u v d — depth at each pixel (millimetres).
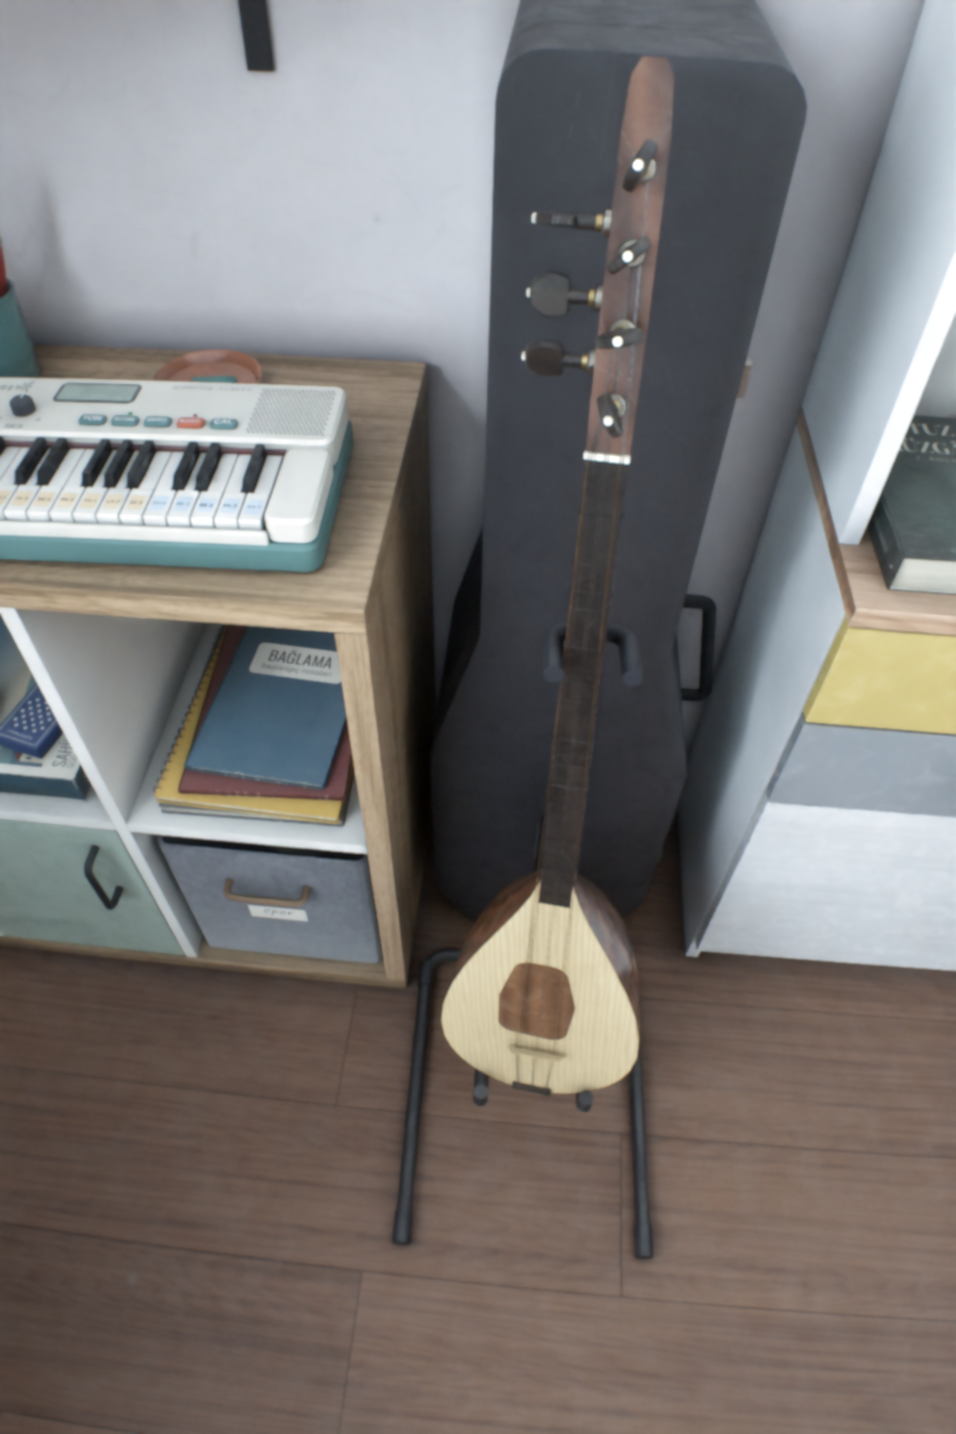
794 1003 1298
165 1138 1164
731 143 533
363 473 835
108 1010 1273
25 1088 1199
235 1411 976
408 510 921
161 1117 1181
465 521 1148
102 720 942
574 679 667
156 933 1246
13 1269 1059
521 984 942
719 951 1279
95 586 732
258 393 808
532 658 903
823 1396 992
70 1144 1155
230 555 727
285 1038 1254
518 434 707
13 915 1249
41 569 744
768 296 891
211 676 1132
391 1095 1207
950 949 1218
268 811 1014
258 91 788
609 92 519
